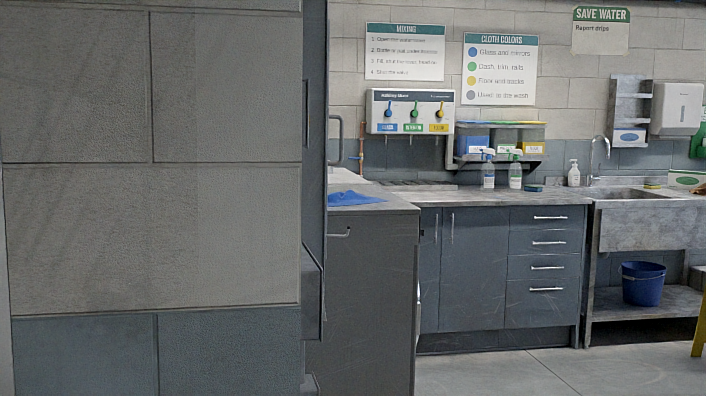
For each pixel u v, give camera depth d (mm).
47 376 947
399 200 2551
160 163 934
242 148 953
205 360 988
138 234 942
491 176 4176
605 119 4658
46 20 878
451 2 4319
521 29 4440
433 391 3587
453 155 4477
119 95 910
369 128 4220
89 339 950
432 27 4310
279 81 949
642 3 4583
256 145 956
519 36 4435
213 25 920
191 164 942
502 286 4047
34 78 886
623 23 4576
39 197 909
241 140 951
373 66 4272
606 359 4062
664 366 3974
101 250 936
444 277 3963
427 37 4314
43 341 938
